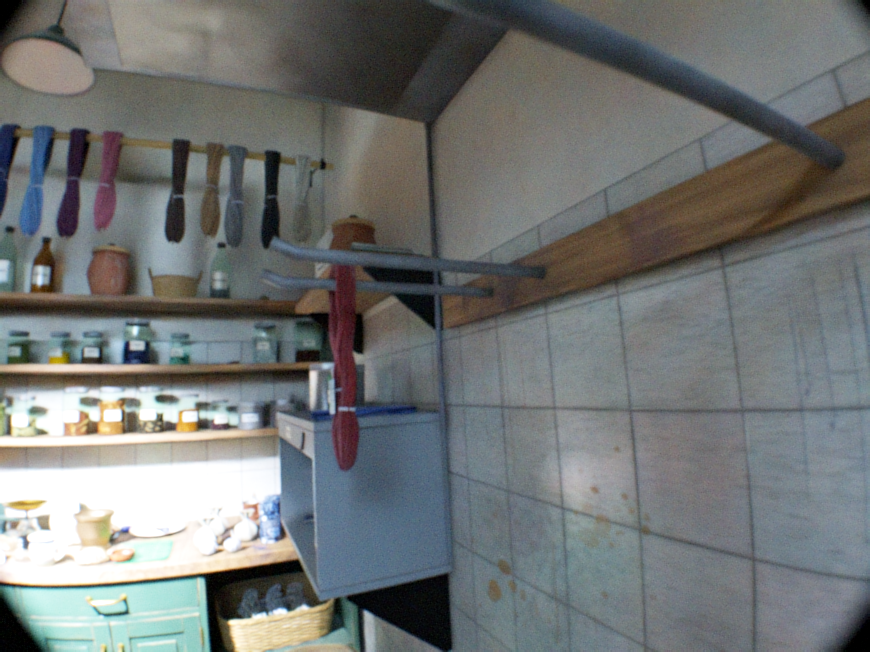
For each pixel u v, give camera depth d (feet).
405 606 3.131
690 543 1.582
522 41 2.620
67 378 5.834
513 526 2.604
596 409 2.051
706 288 1.577
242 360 6.936
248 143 7.520
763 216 1.323
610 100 1.998
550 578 2.286
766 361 1.374
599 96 2.060
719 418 1.515
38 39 3.709
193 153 7.093
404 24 2.620
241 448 6.715
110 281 5.757
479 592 2.920
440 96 3.389
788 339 1.313
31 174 4.973
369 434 3.153
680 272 1.677
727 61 1.481
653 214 1.707
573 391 2.190
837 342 1.182
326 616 5.304
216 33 2.539
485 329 2.940
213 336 6.808
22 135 5.009
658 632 1.667
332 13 2.490
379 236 5.018
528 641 2.421
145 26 2.394
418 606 3.172
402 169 4.405
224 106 7.432
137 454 6.079
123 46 2.517
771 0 1.311
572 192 2.226
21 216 4.878
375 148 5.236
